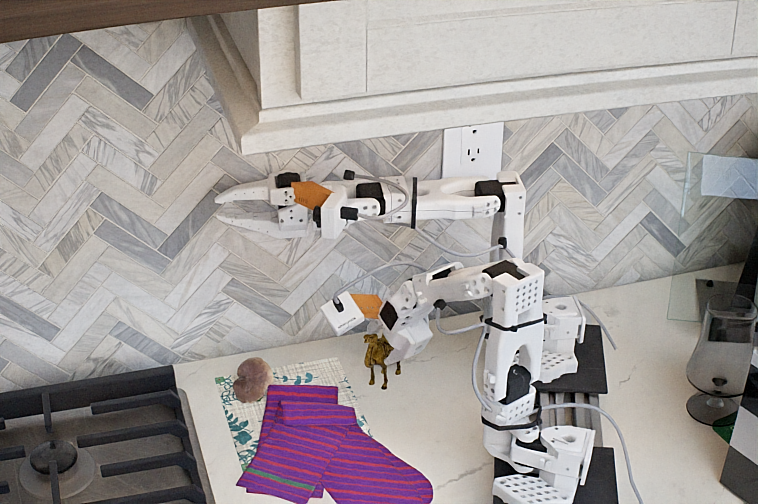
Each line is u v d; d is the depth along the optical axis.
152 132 1.247
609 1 0.968
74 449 1.238
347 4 0.892
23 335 1.336
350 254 1.414
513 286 1.070
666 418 1.334
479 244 1.465
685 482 1.238
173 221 1.315
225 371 1.416
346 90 0.933
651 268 1.579
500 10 0.942
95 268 1.317
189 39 1.202
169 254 1.337
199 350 1.424
